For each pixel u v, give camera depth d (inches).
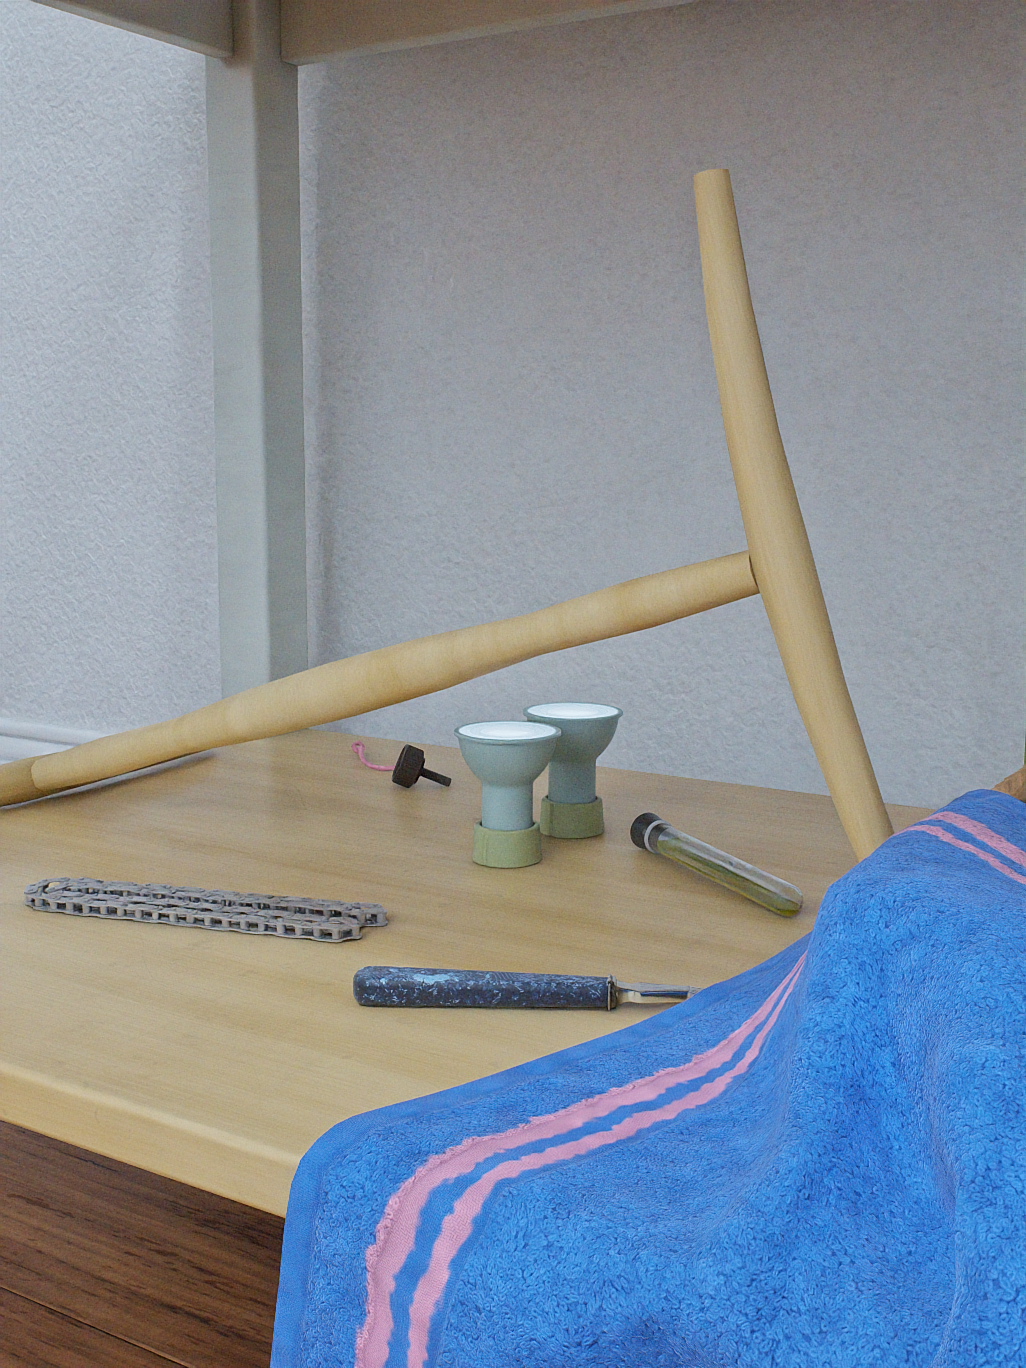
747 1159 15.70
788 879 27.06
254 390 38.62
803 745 35.92
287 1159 16.53
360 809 32.11
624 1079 18.12
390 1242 15.41
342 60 40.28
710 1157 16.07
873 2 32.87
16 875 27.14
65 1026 20.14
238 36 37.45
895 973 15.63
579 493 38.21
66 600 48.45
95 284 46.02
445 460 40.19
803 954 20.03
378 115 39.91
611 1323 14.02
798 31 33.80
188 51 42.98
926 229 32.89
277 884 26.64
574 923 24.54
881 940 15.90
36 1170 30.35
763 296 35.02
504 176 38.17
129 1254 27.23
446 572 40.63
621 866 27.85
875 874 16.90
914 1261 13.92
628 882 26.84
